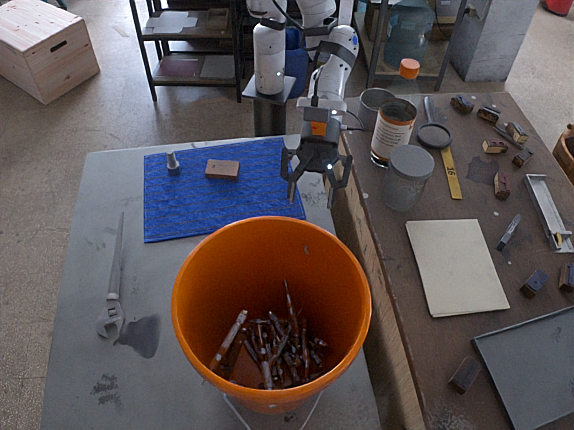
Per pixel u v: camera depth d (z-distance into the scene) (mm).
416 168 789
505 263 796
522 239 830
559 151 2129
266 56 1213
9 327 1729
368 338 954
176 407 726
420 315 731
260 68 1254
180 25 2335
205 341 675
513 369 666
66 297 850
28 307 1791
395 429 797
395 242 824
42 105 2645
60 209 2126
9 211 2114
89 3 3526
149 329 814
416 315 731
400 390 756
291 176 816
